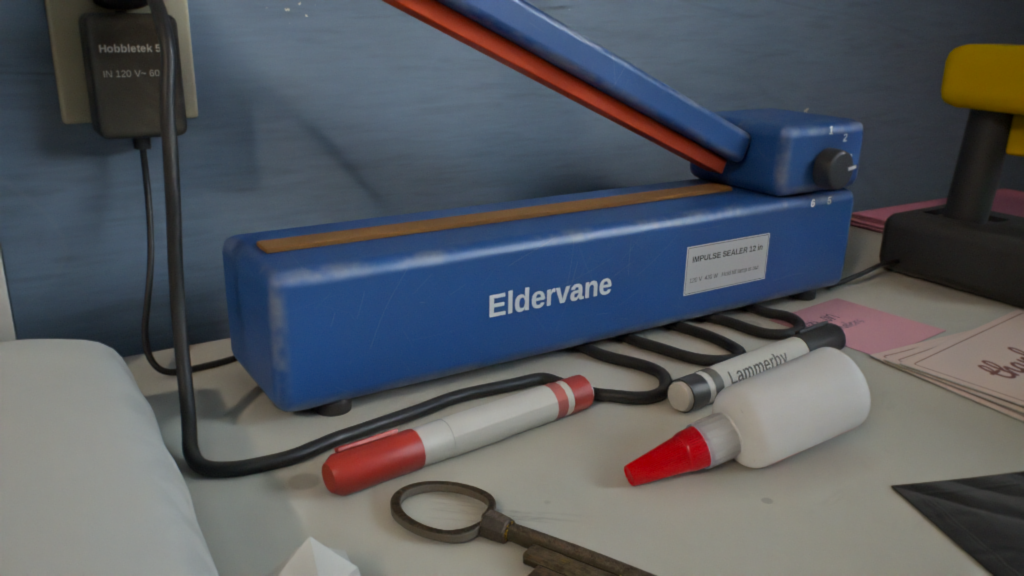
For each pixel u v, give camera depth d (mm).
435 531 309
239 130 504
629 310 485
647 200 515
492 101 591
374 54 536
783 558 306
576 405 405
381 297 396
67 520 227
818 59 757
